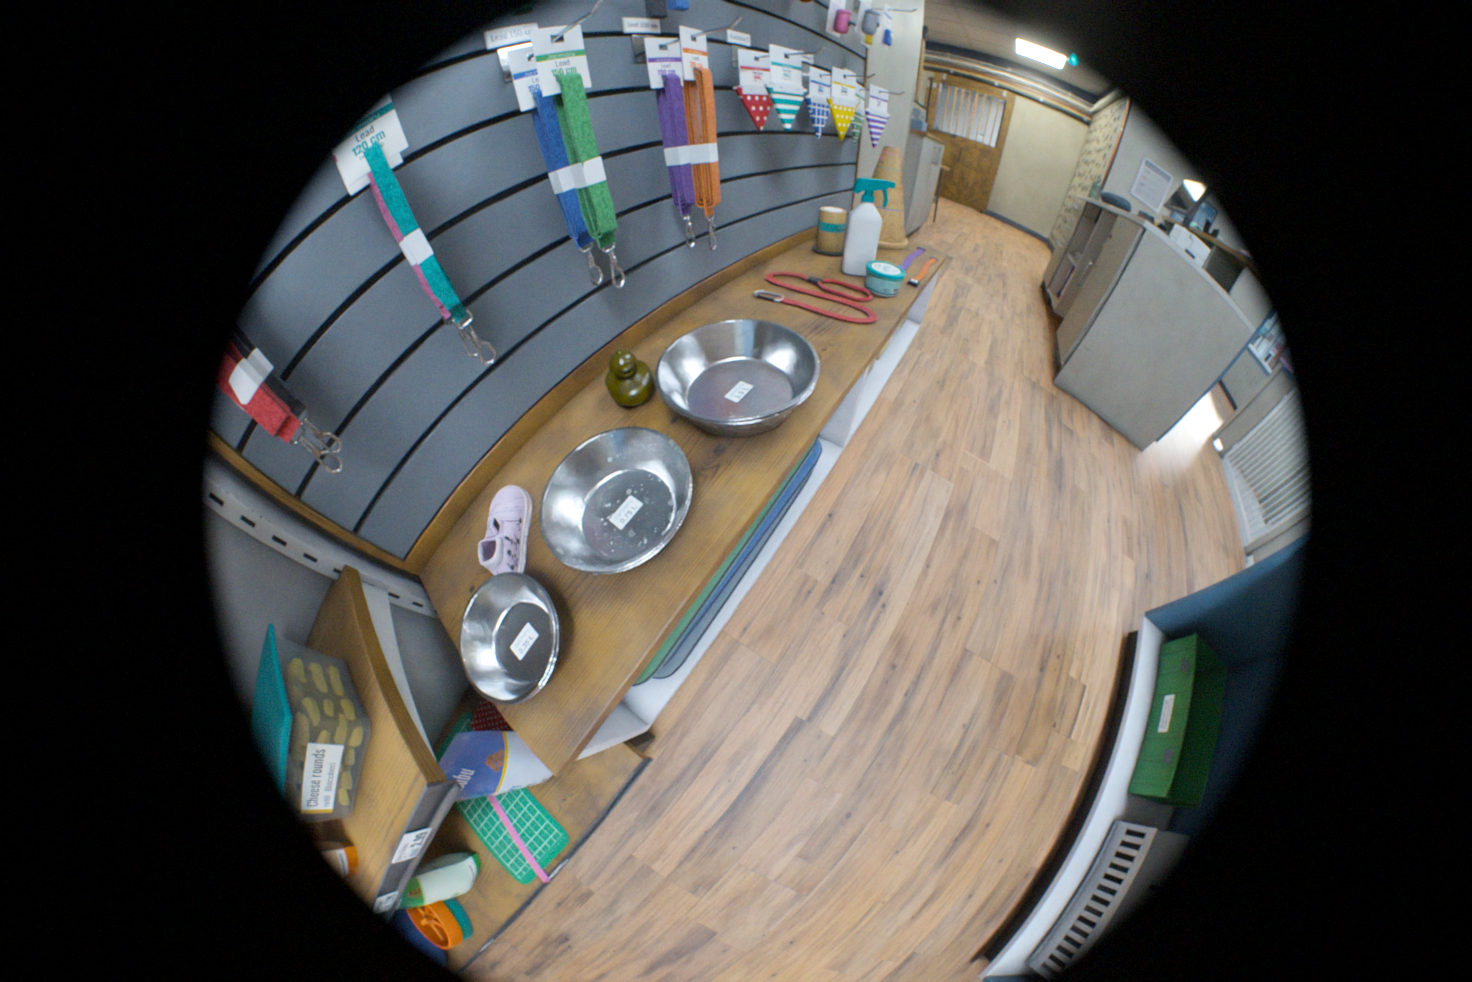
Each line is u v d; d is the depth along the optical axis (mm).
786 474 429
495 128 135
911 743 581
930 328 1265
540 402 443
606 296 436
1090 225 922
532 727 271
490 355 329
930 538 808
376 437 229
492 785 280
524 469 431
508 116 136
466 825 339
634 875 436
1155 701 405
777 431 442
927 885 392
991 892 338
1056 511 827
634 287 470
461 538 380
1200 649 355
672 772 572
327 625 173
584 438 451
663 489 393
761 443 433
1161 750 292
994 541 794
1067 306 1241
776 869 456
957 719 594
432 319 232
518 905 257
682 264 521
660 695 567
